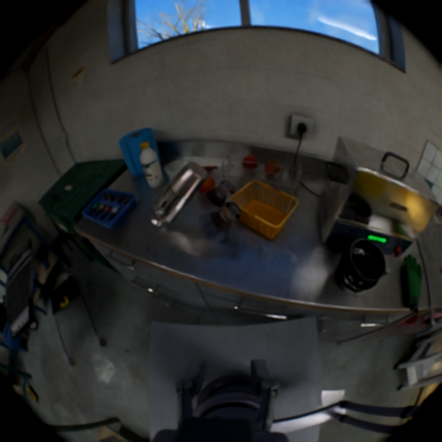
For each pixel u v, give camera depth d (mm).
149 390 342
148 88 649
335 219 413
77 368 762
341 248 485
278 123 655
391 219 332
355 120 500
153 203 525
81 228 610
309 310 484
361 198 337
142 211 644
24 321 397
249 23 388
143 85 636
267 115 643
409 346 640
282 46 382
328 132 597
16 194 915
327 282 421
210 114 711
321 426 453
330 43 292
